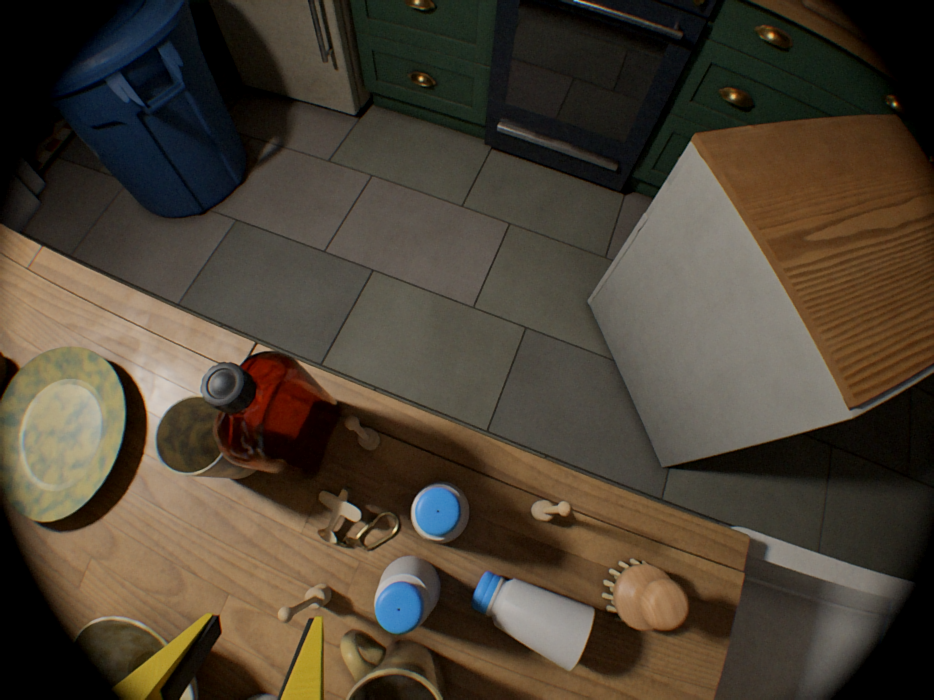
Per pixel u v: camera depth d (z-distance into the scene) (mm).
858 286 752
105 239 1573
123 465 447
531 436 1400
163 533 426
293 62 1638
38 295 513
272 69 1706
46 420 450
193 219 1625
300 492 452
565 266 1642
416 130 1849
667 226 1041
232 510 440
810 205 815
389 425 484
